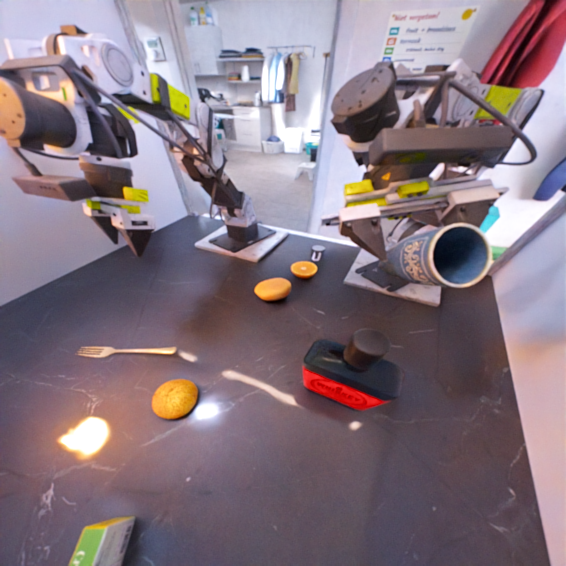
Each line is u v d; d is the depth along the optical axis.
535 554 0.287
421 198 0.293
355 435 0.385
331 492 0.331
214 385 0.448
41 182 0.277
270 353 0.502
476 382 0.454
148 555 0.286
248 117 4.843
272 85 4.262
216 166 0.512
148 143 0.765
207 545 0.292
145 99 0.333
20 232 0.583
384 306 0.610
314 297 0.635
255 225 0.802
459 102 0.277
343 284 0.677
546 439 0.349
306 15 3.865
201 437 0.382
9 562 0.281
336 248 0.827
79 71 0.239
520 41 0.832
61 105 0.257
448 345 0.519
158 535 0.298
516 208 1.291
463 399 0.429
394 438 0.381
